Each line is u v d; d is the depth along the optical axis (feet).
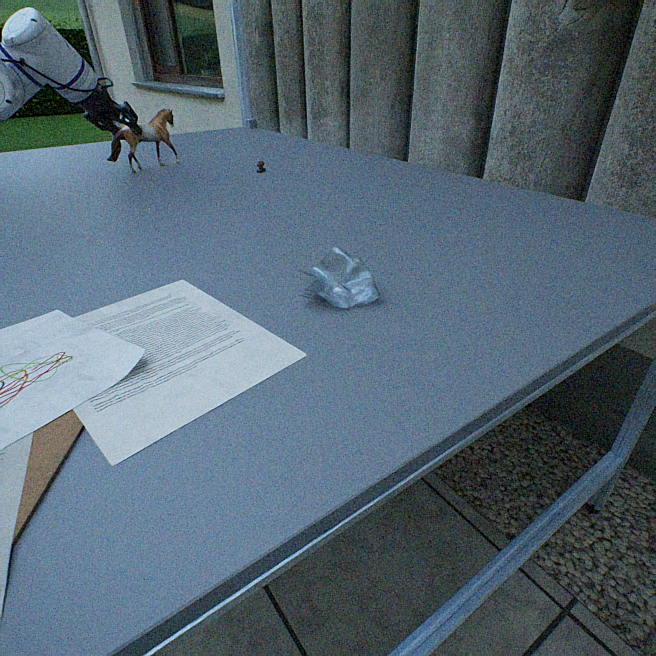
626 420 3.234
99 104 3.572
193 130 10.592
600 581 3.268
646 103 2.639
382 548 3.518
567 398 4.497
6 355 1.581
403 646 2.315
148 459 1.184
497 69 3.314
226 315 1.831
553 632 2.989
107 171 4.218
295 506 1.053
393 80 4.167
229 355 1.586
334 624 3.056
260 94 6.208
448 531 3.633
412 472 1.208
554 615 3.079
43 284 2.118
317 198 3.306
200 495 1.084
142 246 2.523
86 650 0.804
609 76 2.748
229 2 5.856
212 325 1.765
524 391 1.439
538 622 3.043
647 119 2.661
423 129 4.065
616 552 3.454
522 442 4.440
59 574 0.923
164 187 3.662
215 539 0.984
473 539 3.569
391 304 1.892
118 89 15.069
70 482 1.124
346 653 2.907
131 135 3.971
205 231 2.722
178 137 5.936
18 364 1.534
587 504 3.776
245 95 6.442
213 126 9.553
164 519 1.029
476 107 3.557
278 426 1.281
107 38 14.151
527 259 2.275
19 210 3.169
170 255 2.401
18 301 1.972
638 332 3.724
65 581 0.911
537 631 2.997
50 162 4.633
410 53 3.910
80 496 1.087
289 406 1.353
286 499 1.070
